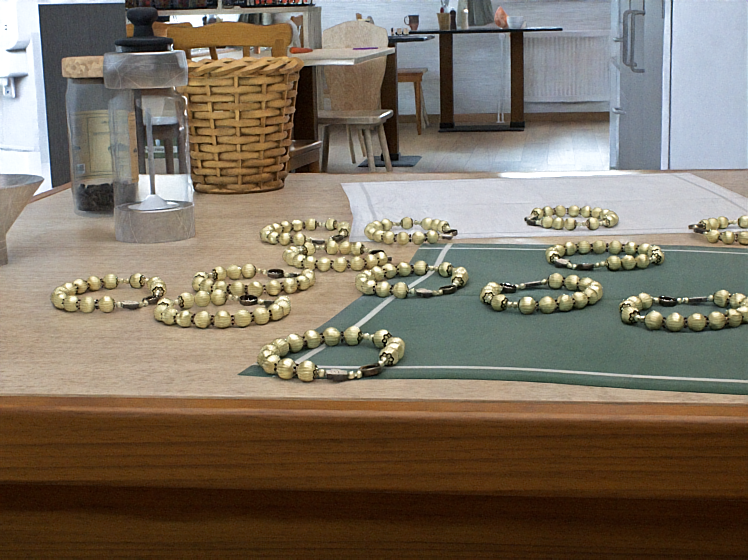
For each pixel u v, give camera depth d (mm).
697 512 625
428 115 10754
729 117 3051
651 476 558
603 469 560
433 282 832
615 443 557
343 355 662
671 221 1038
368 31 6178
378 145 9097
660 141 3133
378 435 571
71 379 633
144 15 987
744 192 1186
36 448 594
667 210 1093
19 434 593
